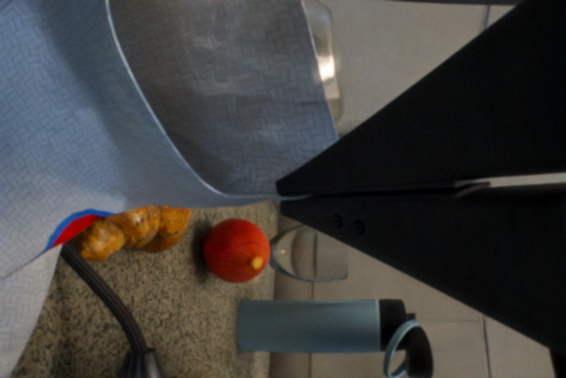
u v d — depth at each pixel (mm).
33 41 116
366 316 439
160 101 140
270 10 97
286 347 459
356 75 560
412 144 66
